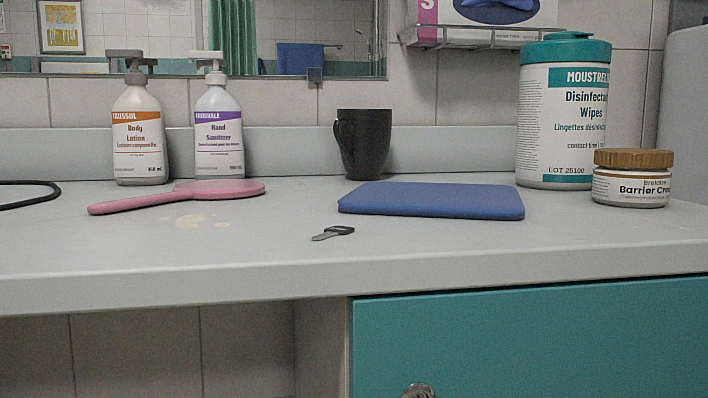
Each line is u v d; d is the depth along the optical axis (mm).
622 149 622
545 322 429
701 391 471
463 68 920
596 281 441
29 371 863
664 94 933
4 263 373
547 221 518
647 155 572
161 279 366
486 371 426
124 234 462
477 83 929
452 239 445
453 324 414
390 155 903
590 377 446
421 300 405
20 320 848
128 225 499
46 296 354
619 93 984
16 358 856
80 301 358
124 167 750
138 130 746
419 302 405
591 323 437
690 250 445
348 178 852
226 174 778
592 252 427
